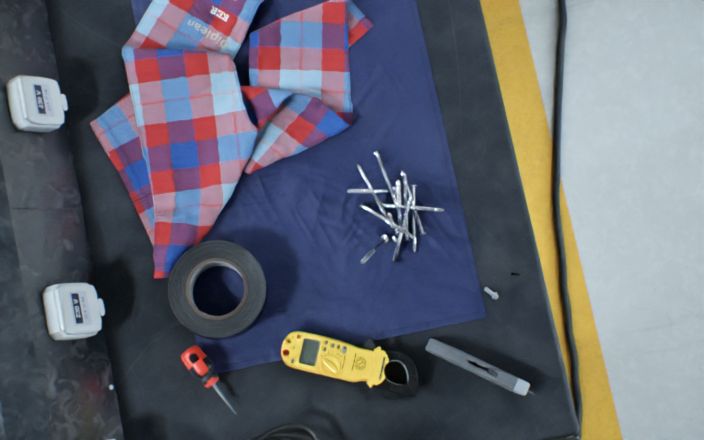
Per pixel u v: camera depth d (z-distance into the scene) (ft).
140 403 6.354
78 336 6.173
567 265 9.785
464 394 6.376
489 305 6.442
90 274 6.422
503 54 10.024
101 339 6.371
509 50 10.029
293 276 6.449
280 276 6.449
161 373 6.376
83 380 6.221
